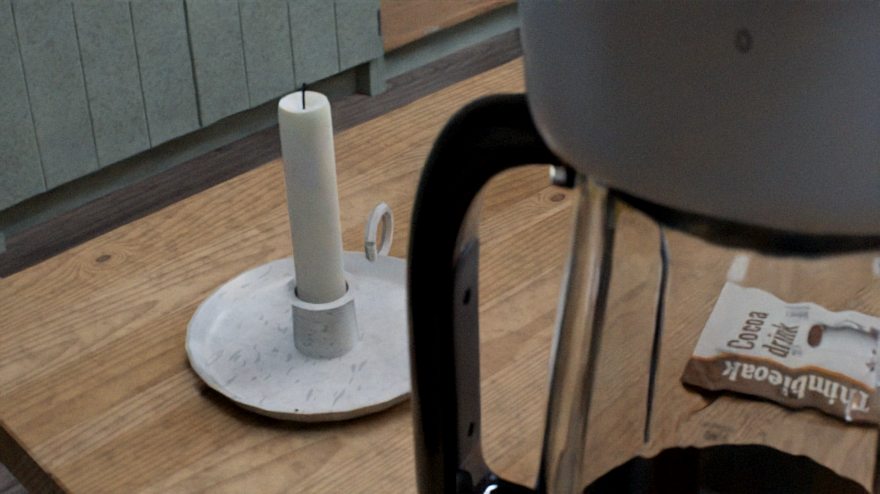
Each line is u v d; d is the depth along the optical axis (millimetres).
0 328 656
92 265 702
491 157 404
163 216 742
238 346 626
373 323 638
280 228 726
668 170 317
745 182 310
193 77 2265
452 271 435
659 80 306
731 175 310
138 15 2136
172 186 2311
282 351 622
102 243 721
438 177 417
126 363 628
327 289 602
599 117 322
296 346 622
